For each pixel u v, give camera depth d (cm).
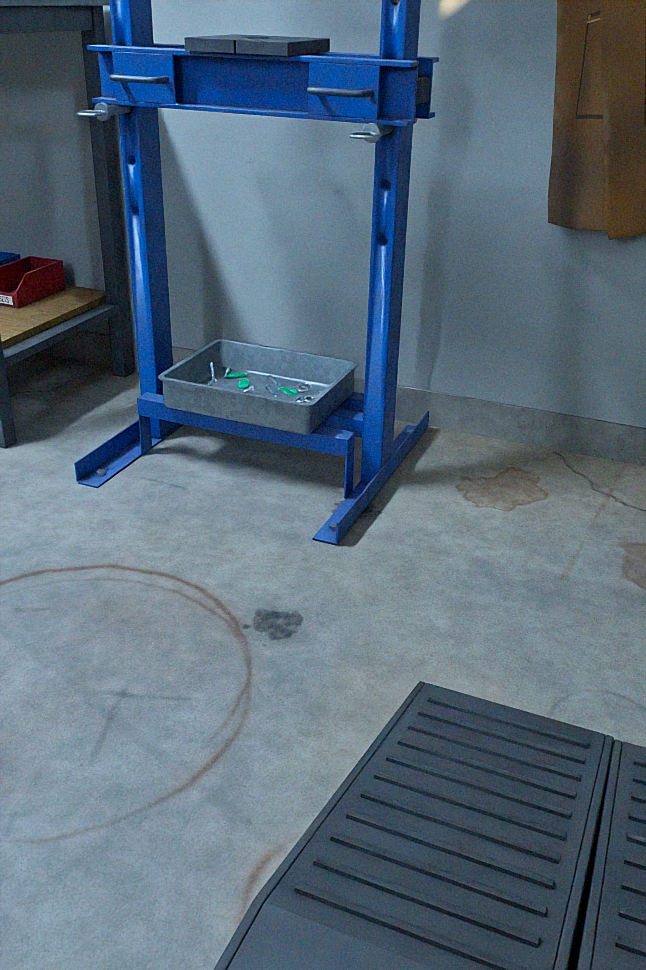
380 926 86.6
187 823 116.5
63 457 205.5
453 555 173.3
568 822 107.6
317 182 209.4
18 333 211.7
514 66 183.2
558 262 196.4
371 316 179.5
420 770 114.4
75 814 117.4
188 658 145.1
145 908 105.7
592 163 173.0
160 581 163.6
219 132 213.2
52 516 182.7
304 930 85.3
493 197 195.8
